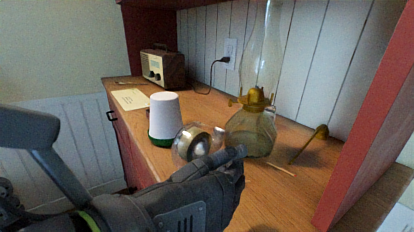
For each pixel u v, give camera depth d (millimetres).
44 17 813
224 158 174
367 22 364
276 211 263
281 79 553
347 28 393
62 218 81
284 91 553
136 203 114
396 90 150
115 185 1328
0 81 815
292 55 508
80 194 101
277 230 237
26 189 1035
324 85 456
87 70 976
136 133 451
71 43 898
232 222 245
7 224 446
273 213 260
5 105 83
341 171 200
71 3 843
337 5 399
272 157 379
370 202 282
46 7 805
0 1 729
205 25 809
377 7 348
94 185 1252
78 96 993
